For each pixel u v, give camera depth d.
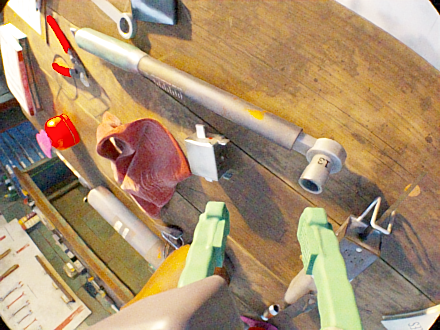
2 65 2.838
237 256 0.398
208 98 0.232
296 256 0.312
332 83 0.182
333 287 0.116
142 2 0.238
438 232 0.183
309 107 0.203
